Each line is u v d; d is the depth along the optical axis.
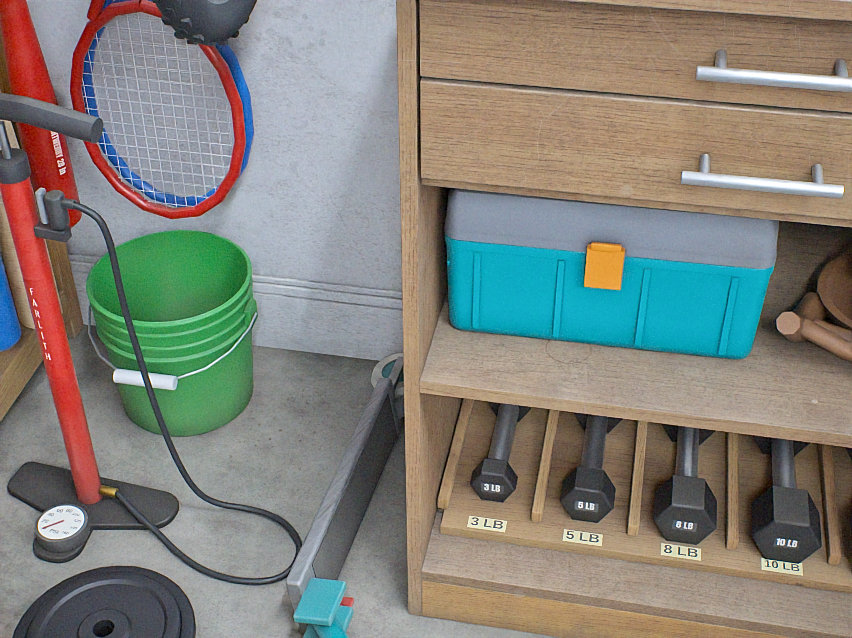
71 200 1.464
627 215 1.319
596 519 1.622
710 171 1.159
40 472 1.837
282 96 1.799
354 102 1.782
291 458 1.875
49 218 1.478
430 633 1.619
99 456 1.880
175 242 1.949
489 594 1.587
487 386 1.380
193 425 1.899
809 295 1.454
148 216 1.981
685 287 1.358
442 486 1.655
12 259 1.760
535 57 1.123
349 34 1.718
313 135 1.829
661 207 1.214
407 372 1.384
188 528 1.765
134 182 1.886
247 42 1.757
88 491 1.770
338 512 1.670
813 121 1.110
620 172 1.178
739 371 1.399
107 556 1.725
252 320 1.852
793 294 1.513
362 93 1.771
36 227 1.499
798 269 1.553
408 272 1.299
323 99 1.789
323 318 2.022
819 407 1.352
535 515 1.622
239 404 1.936
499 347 1.434
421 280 1.323
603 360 1.415
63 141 1.799
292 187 1.893
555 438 1.755
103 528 1.760
